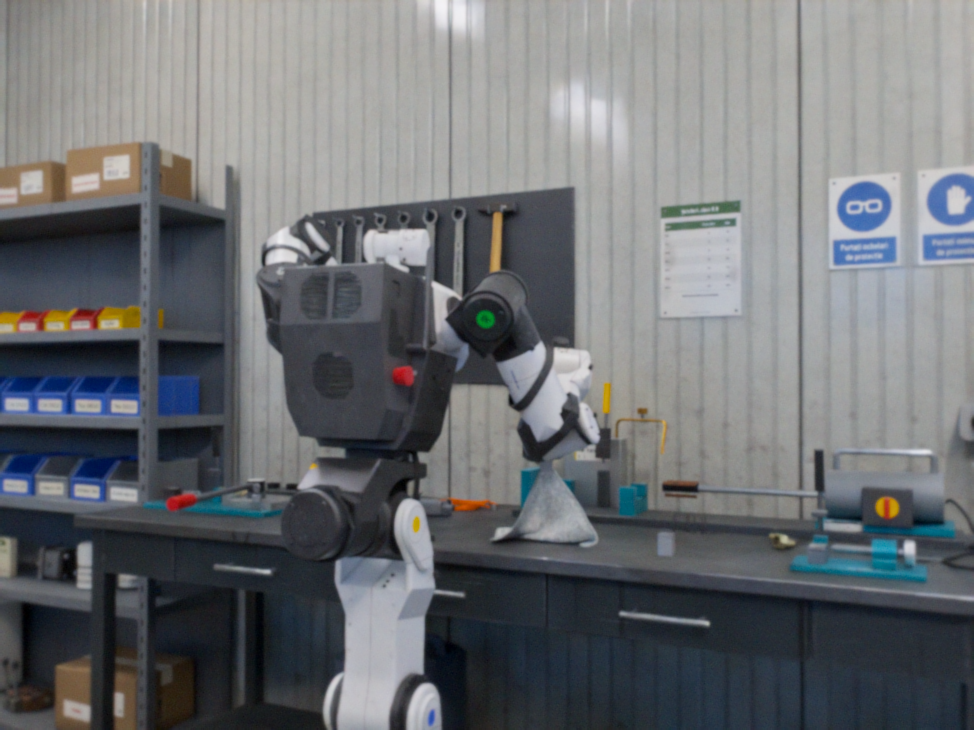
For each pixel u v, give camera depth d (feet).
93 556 7.886
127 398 9.253
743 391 7.724
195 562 7.379
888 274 7.246
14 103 11.830
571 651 8.361
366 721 5.258
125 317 9.376
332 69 9.637
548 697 8.452
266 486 9.653
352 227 9.441
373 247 5.605
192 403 9.768
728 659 7.742
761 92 7.700
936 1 7.128
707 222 7.864
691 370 7.920
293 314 5.063
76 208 9.472
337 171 9.587
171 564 7.509
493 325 4.999
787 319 7.577
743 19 7.775
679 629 5.650
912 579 5.263
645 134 8.135
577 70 8.428
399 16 9.283
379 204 9.352
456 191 8.962
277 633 9.832
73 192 9.695
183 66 10.558
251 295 10.064
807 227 7.520
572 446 5.467
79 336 9.421
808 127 7.530
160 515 7.818
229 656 9.972
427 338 5.056
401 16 9.273
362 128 9.458
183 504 6.818
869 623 5.189
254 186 10.071
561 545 6.409
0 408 10.168
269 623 9.881
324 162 9.662
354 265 4.950
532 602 6.084
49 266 11.308
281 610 9.813
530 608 6.089
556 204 8.452
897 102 7.238
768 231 7.656
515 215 8.632
